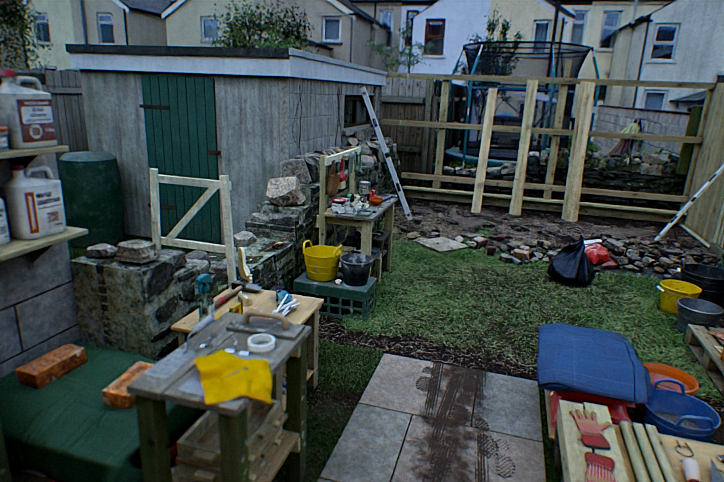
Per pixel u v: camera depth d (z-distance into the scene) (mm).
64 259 2320
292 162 4264
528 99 6990
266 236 3931
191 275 2600
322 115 5352
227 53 4471
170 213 5175
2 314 2058
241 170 4833
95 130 5191
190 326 2317
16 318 2124
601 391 2295
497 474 2209
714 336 3349
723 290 4011
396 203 7596
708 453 2110
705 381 3010
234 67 4510
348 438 2397
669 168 7024
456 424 2531
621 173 7185
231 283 2753
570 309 3972
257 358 1717
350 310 3609
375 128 6273
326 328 3490
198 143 4863
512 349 3314
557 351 2513
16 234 1976
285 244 3801
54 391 1890
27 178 1953
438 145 7634
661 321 3794
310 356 2709
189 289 2597
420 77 7398
